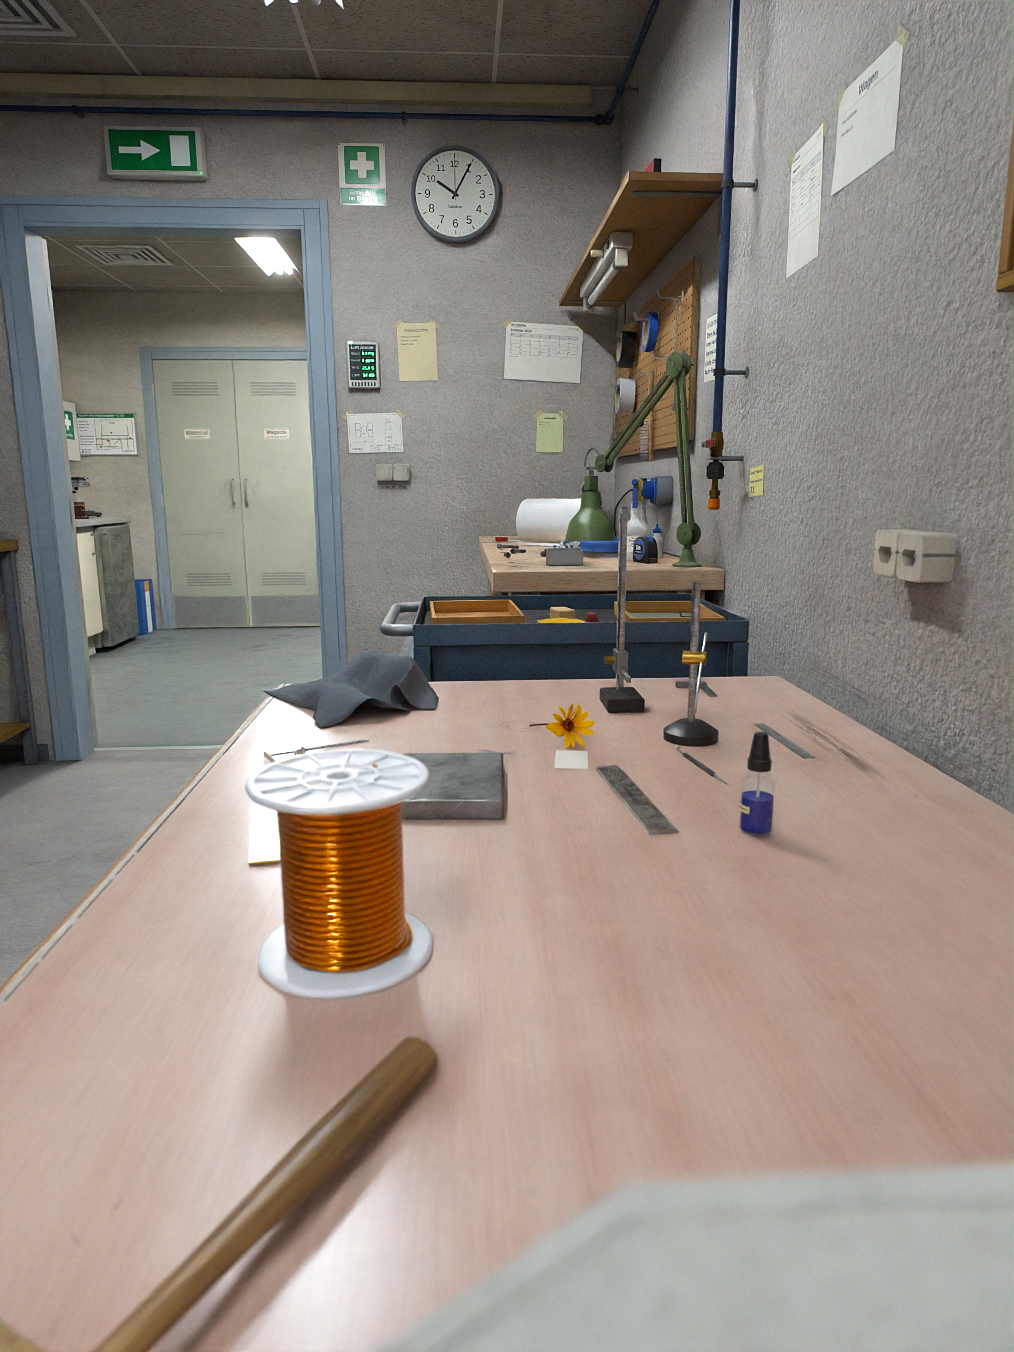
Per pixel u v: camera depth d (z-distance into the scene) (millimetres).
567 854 798
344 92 3116
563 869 767
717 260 2076
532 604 1984
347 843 573
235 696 4669
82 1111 471
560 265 3312
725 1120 462
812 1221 120
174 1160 436
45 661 3488
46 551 3403
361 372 3321
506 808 914
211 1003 569
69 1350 340
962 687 1088
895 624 1253
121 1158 438
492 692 1431
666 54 2539
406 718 1272
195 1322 352
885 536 1189
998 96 997
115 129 3081
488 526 3493
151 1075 500
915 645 1199
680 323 2338
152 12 2675
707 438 2183
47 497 3362
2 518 3380
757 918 679
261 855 794
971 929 660
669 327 2460
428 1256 381
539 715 1286
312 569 6903
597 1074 499
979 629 1050
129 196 3179
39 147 3130
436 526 3481
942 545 1095
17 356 3255
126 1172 429
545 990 583
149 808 3036
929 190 1145
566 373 3389
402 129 3187
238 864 780
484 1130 456
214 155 3168
